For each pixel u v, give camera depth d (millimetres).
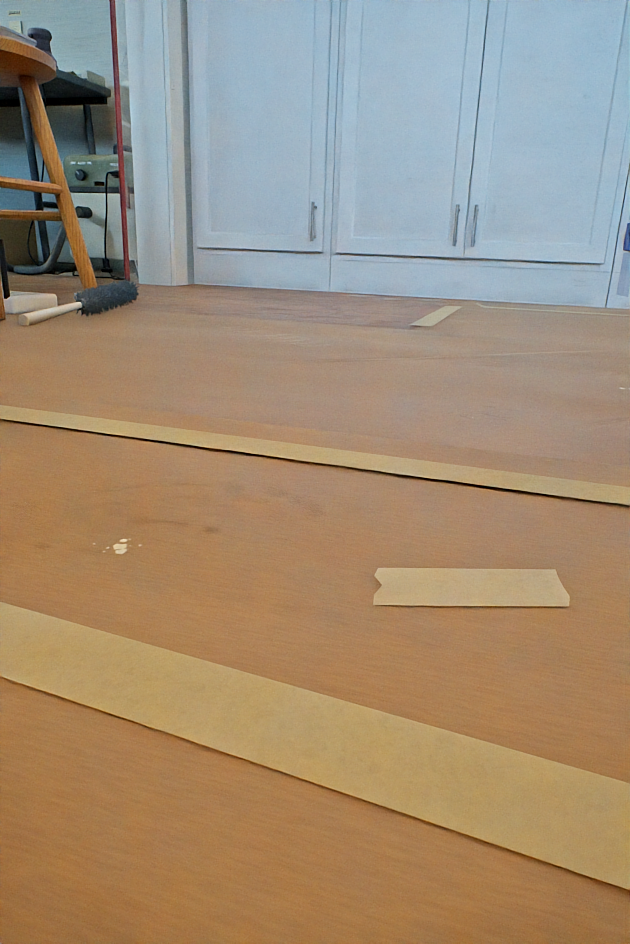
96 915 152
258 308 1662
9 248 2893
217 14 2227
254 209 2383
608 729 220
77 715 215
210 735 208
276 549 342
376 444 529
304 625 274
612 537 372
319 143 2247
